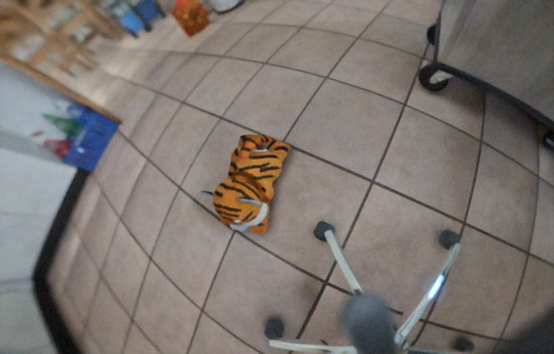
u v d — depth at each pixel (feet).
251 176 1.635
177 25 3.278
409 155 1.963
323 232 1.595
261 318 1.526
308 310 1.558
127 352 1.253
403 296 1.578
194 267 1.654
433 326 1.472
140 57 2.999
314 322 1.523
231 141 2.063
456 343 1.395
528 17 0.828
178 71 2.580
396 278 1.630
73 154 1.656
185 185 1.924
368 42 2.506
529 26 0.880
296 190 1.882
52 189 1.402
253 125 2.113
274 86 2.278
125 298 1.479
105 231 1.740
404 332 1.057
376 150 1.984
